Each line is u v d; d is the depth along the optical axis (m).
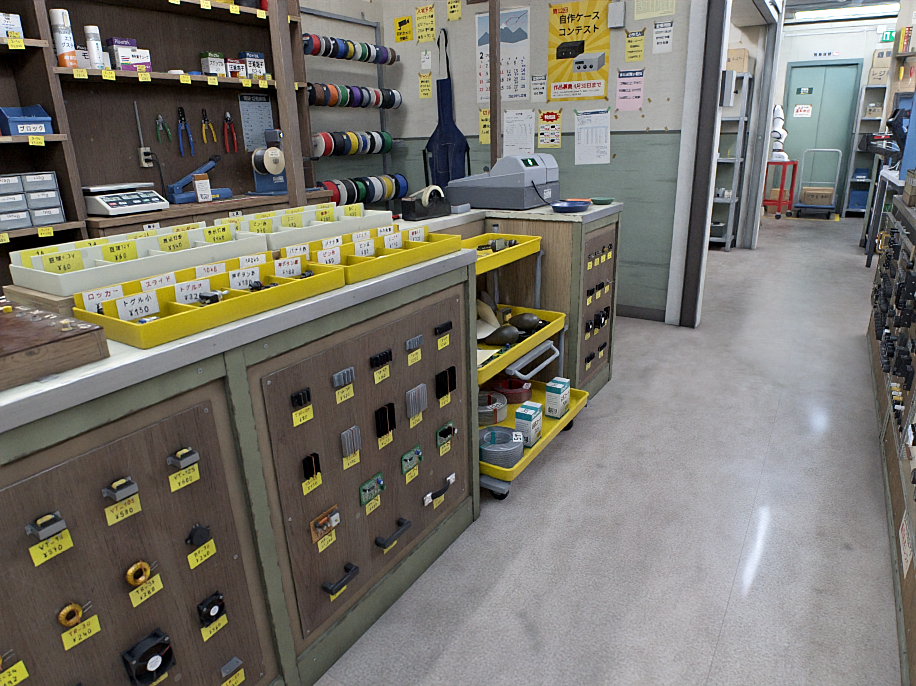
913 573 1.197
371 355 1.158
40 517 0.668
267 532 0.983
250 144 3.078
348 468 1.152
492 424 1.976
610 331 2.502
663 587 1.385
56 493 0.686
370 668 1.191
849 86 7.353
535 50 3.305
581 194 3.416
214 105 2.862
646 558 1.485
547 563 1.481
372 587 1.293
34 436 0.651
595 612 1.319
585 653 1.212
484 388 2.265
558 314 2.090
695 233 3.103
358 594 1.253
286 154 1.604
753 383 2.509
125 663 0.791
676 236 3.165
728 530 1.577
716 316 3.453
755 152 5.206
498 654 1.217
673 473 1.859
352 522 1.190
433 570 1.469
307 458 1.043
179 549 0.847
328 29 3.406
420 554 1.432
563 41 3.203
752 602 1.325
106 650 0.768
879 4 6.279
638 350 2.940
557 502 1.731
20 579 0.662
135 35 2.479
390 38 3.792
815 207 7.264
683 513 1.658
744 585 1.378
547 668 1.179
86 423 0.700
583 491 1.781
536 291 2.124
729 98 2.839
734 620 1.278
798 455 1.933
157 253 1.043
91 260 0.977
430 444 1.400
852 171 7.571
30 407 0.637
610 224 2.295
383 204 4.088
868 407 2.251
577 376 2.205
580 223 2.002
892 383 1.721
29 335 0.710
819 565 1.430
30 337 0.702
